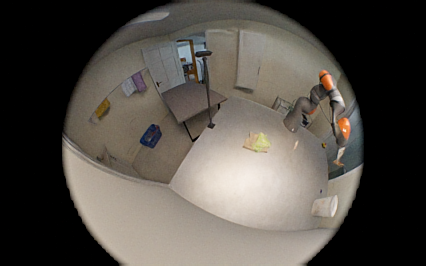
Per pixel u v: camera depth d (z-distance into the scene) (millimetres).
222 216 448
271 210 422
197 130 1899
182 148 1700
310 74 469
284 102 1325
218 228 275
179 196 495
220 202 498
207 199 512
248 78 1215
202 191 540
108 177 121
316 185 403
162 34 500
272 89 1320
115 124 933
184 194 531
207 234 197
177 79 1833
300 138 695
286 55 524
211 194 528
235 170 600
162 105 1973
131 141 1447
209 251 106
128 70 637
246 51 757
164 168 1506
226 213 457
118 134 1065
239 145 695
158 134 1748
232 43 799
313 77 459
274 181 528
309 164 535
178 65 1549
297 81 809
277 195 471
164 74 1404
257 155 643
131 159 1537
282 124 797
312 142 654
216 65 1382
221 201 501
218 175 590
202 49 2065
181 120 1048
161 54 939
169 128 1994
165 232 120
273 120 827
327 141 689
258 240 197
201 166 628
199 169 618
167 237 106
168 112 2192
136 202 155
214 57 1208
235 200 498
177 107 1199
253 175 571
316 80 446
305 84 721
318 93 231
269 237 222
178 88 1601
